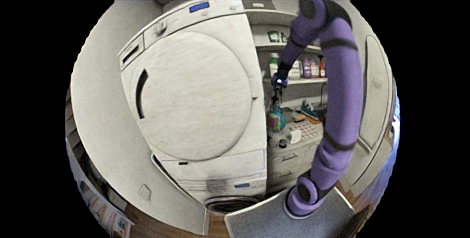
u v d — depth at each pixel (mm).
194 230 617
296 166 847
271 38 642
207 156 412
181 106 307
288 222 258
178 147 387
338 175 127
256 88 322
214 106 313
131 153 399
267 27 764
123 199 909
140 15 269
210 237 711
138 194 329
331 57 103
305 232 171
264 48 751
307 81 726
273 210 341
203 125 340
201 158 419
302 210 224
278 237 206
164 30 215
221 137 366
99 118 196
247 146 448
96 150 148
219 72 270
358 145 550
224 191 604
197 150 393
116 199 650
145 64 235
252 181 571
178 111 314
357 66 58
